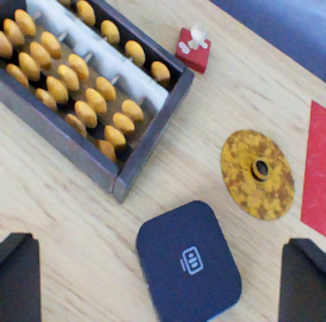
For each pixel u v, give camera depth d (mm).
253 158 357
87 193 289
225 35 438
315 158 385
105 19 355
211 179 332
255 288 295
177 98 322
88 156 269
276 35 631
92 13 348
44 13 337
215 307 260
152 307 263
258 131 379
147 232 271
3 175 275
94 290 256
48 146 297
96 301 253
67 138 271
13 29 308
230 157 349
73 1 365
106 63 330
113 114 332
